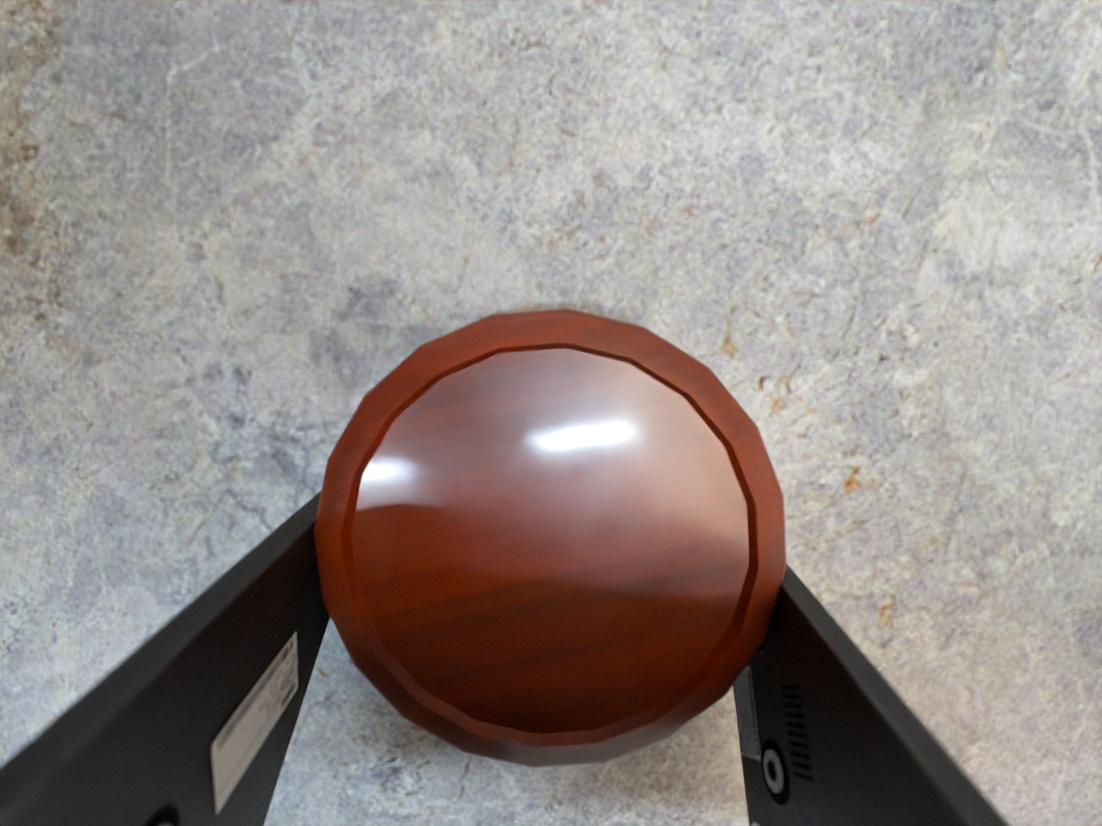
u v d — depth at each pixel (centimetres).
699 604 7.9
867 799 5.5
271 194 10.2
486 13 9.9
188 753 5.4
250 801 6.9
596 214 10.2
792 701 7.1
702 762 11.4
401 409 7.6
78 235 10.4
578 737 8.1
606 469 7.7
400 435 7.7
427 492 7.8
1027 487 10.7
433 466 7.7
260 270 10.4
